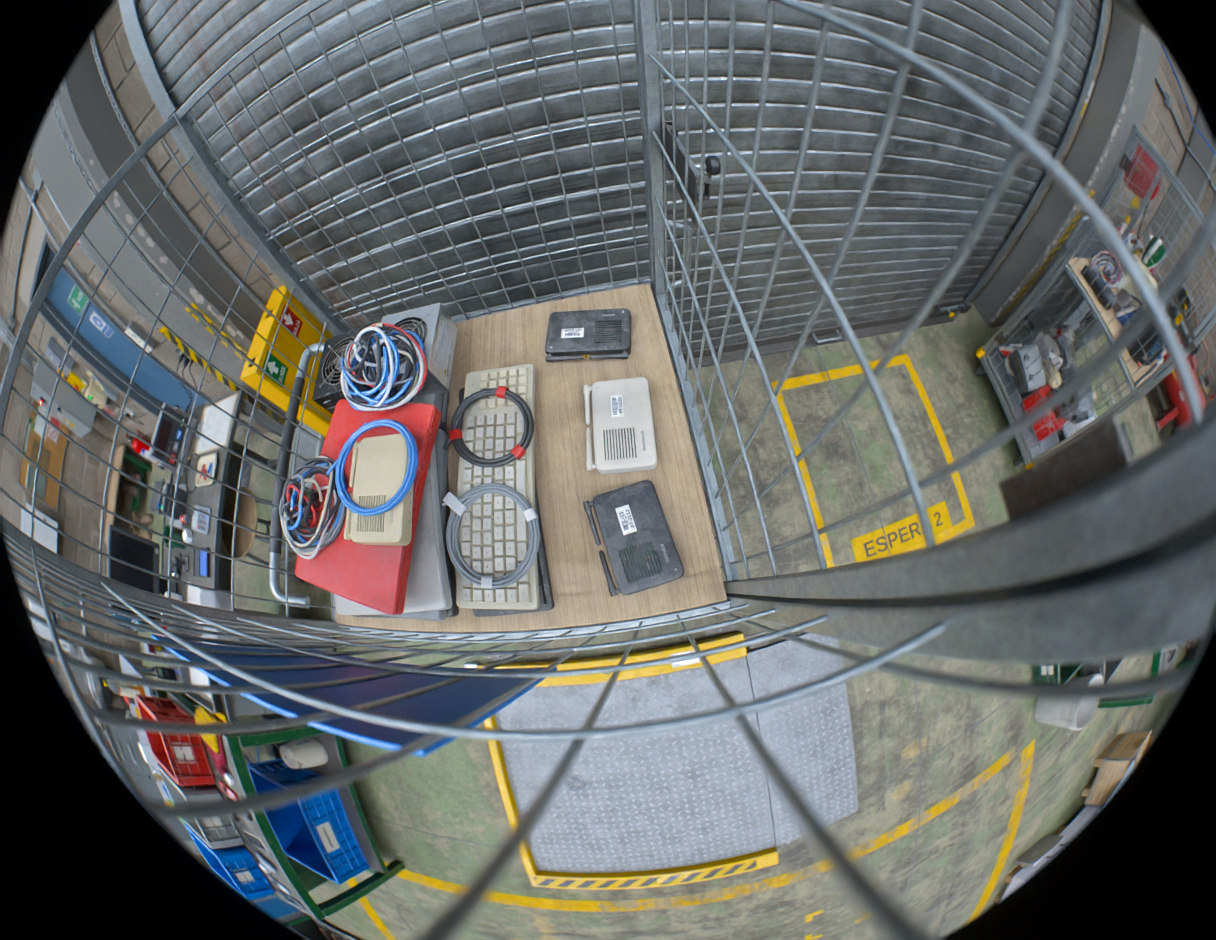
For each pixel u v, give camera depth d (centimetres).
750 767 95.2
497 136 80.4
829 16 10.2
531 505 61.8
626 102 78.0
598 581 59.0
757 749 7.3
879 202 111.3
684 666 116.2
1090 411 95.5
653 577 56.0
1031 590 6.6
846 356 179.0
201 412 106.4
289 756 66.7
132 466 164.0
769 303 155.8
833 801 80.6
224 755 35.0
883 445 155.6
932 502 139.6
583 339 77.9
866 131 86.9
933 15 48.4
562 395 75.7
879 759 87.7
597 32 61.5
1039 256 124.1
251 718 95.9
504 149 83.4
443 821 85.0
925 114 78.3
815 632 23.4
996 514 129.7
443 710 16.2
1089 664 55.7
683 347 174.9
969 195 106.2
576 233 111.7
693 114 82.5
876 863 50.8
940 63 61.5
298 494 52.6
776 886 57.5
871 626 15.8
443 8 48.9
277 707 10.1
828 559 136.1
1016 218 115.2
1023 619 6.1
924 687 100.3
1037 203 112.4
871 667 10.1
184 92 31.2
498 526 60.4
